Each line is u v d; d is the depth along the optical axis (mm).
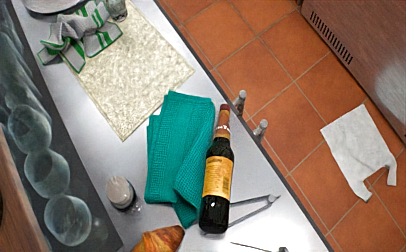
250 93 1907
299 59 1975
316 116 1852
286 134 1821
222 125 824
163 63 927
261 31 2046
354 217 1659
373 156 1752
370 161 1750
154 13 991
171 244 740
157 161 816
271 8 2104
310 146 1795
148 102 889
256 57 1984
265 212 792
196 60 933
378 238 1616
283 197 802
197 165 784
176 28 1018
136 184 822
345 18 1713
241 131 861
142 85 906
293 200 799
